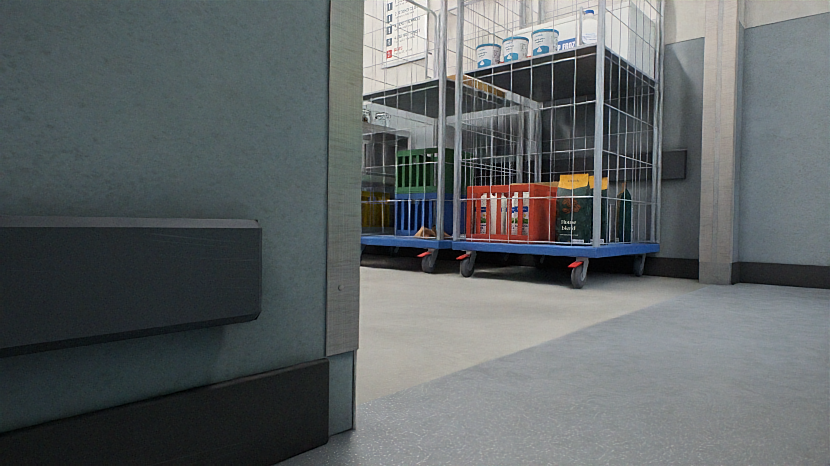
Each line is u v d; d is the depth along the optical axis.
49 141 0.404
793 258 2.335
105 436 0.428
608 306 1.670
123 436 0.438
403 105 3.243
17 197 0.390
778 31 2.369
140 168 0.454
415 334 1.206
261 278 0.521
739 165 2.447
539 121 3.102
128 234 0.420
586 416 0.706
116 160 0.440
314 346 0.601
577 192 2.213
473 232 2.580
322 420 0.597
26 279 0.370
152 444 0.456
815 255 2.283
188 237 0.457
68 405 0.418
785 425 0.686
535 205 2.331
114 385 0.443
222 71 0.509
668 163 2.652
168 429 0.466
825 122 2.259
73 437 0.410
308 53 0.585
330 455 0.576
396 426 0.661
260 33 0.539
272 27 0.549
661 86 2.650
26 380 0.397
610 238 2.880
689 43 2.613
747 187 2.451
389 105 3.250
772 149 2.386
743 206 2.462
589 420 0.692
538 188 2.349
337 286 0.622
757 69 2.423
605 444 0.617
